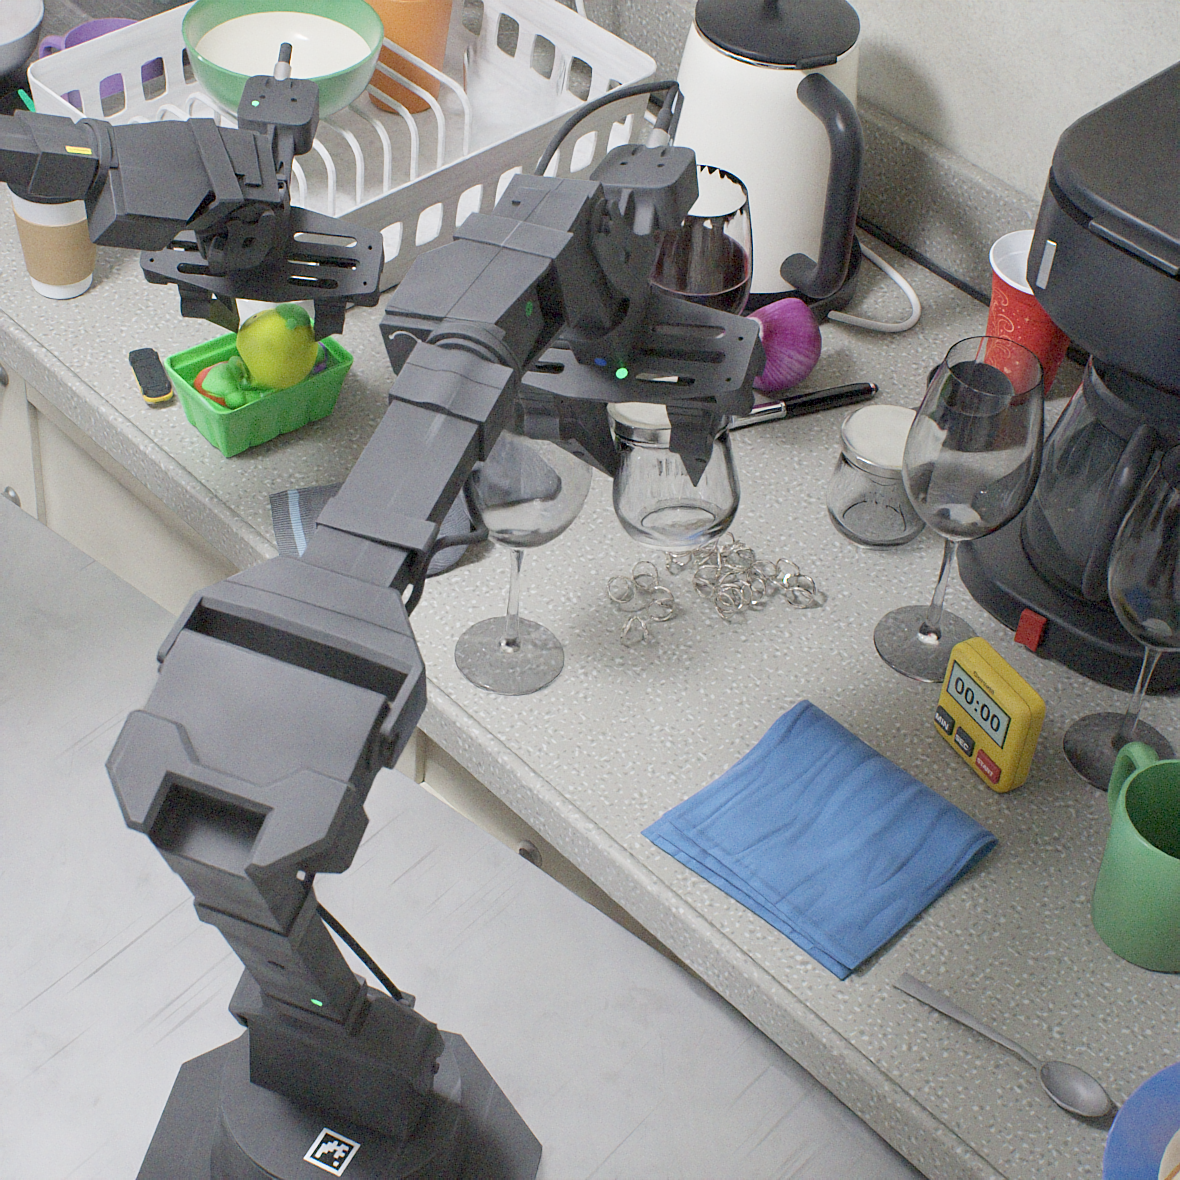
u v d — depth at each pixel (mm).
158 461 1646
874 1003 1337
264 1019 1156
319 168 1915
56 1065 1329
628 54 1897
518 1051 1354
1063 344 1709
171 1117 1298
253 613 964
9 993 1363
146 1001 1365
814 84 1665
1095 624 1521
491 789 1483
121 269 1804
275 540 1591
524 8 1966
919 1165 1298
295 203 1876
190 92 1941
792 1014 1332
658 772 1457
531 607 1558
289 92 1513
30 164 1313
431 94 1976
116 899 1418
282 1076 1216
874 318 1814
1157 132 1406
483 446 1043
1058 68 1724
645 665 1524
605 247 1117
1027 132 1771
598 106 1225
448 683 1502
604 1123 1322
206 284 1502
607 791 1443
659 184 1205
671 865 1403
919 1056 1312
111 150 1338
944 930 1379
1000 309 1698
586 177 1895
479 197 1812
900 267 1865
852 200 1664
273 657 978
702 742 1477
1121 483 1423
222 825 932
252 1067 1222
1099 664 1519
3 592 1604
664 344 1202
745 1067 1355
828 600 1579
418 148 1841
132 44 1880
